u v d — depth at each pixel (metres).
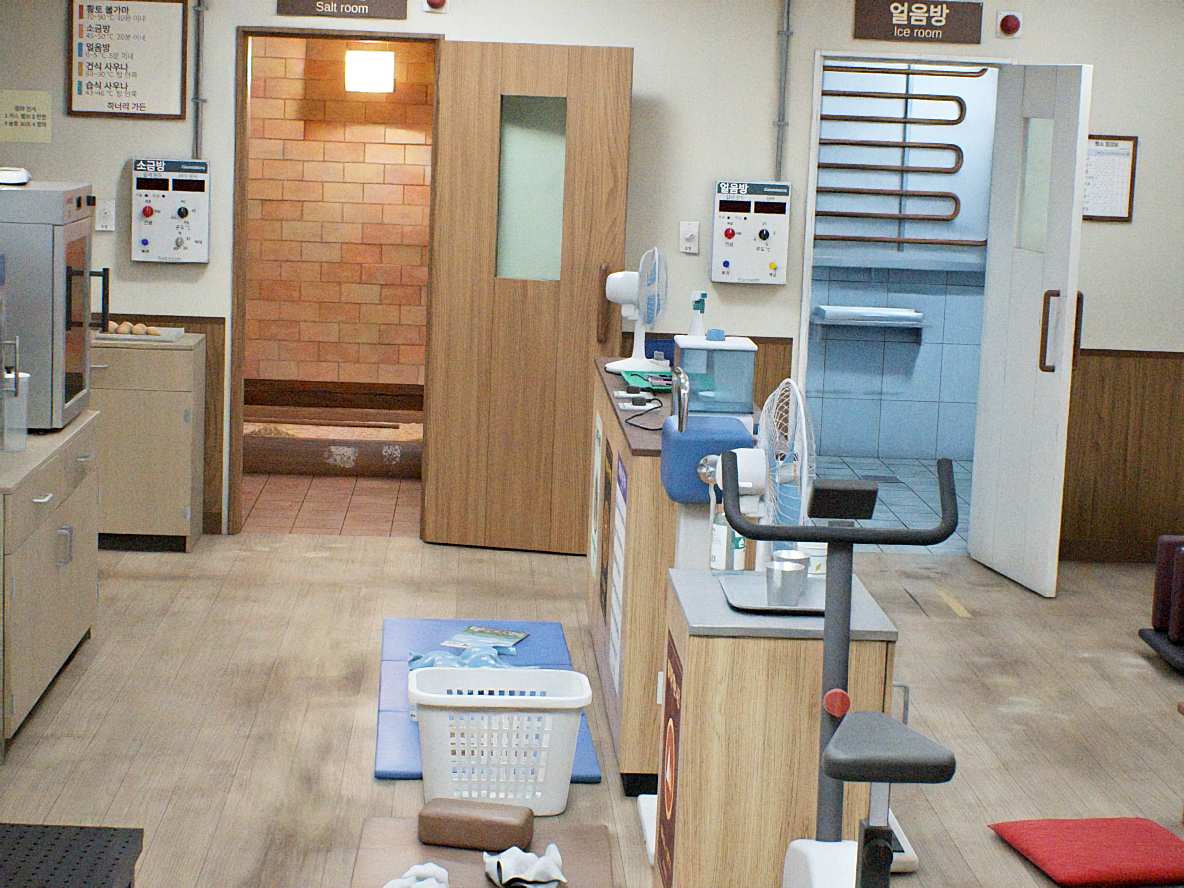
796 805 4.554
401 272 11.875
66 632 7.015
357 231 11.799
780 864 4.570
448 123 9.123
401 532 9.613
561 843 5.675
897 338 12.055
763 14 9.203
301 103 11.695
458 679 6.107
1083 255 9.408
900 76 11.846
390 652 7.491
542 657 7.513
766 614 4.600
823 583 4.860
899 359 12.071
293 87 11.682
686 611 4.597
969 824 6.033
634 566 6.040
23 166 9.157
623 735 6.107
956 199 11.882
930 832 5.954
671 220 9.309
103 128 9.149
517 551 9.323
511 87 9.056
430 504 9.353
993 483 9.300
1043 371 8.736
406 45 11.672
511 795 6.112
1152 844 5.775
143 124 9.154
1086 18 9.265
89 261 7.358
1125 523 9.582
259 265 11.805
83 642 7.552
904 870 5.603
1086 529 9.578
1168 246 9.419
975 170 11.936
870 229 11.957
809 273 9.401
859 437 12.124
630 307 7.586
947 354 12.080
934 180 11.934
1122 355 9.473
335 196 11.768
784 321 9.391
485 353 9.223
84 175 9.173
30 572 6.398
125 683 7.071
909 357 12.072
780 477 5.221
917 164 11.918
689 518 5.630
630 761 6.118
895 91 11.856
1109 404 9.503
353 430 11.606
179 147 9.174
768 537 4.243
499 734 5.884
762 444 5.287
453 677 6.106
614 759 6.490
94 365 8.875
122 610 8.022
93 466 7.423
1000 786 6.381
